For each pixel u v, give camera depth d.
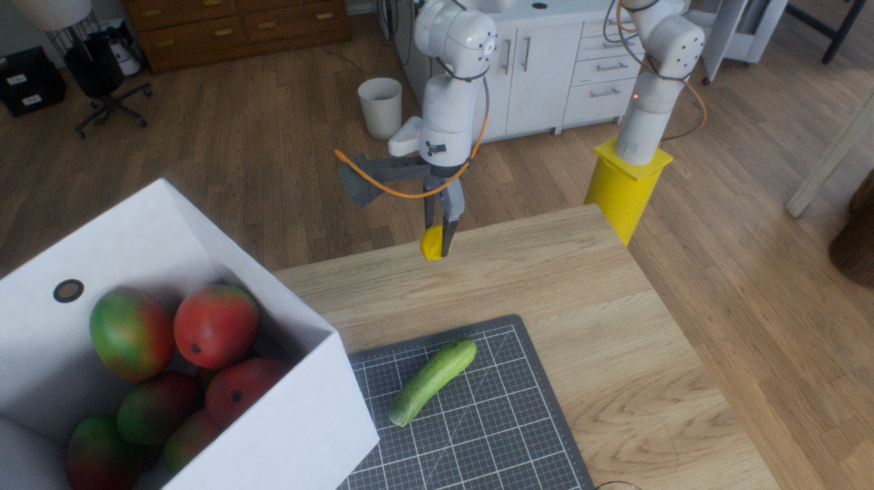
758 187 2.260
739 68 3.041
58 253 0.469
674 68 0.862
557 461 0.617
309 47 3.256
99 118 2.509
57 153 2.538
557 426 0.648
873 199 1.718
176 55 3.013
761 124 2.614
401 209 2.185
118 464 0.512
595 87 2.330
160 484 0.594
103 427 0.515
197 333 0.483
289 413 0.399
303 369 0.380
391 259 0.853
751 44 2.901
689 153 2.435
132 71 3.030
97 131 2.665
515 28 1.881
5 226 2.161
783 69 3.049
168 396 0.533
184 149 2.519
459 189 0.670
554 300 0.790
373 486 0.600
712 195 2.224
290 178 2.340
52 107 2.871
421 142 0.642
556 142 2.500
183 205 0.526
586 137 2.527
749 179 2.299
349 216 2.160
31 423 0.532
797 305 1.801
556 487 0.595
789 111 2.709
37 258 0.453
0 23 2.894
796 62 3.122
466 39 0.510
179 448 0.510
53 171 2.431
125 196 2.281
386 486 0.600
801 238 2.036
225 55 3.137
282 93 2.864
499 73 2.121
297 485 0.491
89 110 2.823
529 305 0.785
